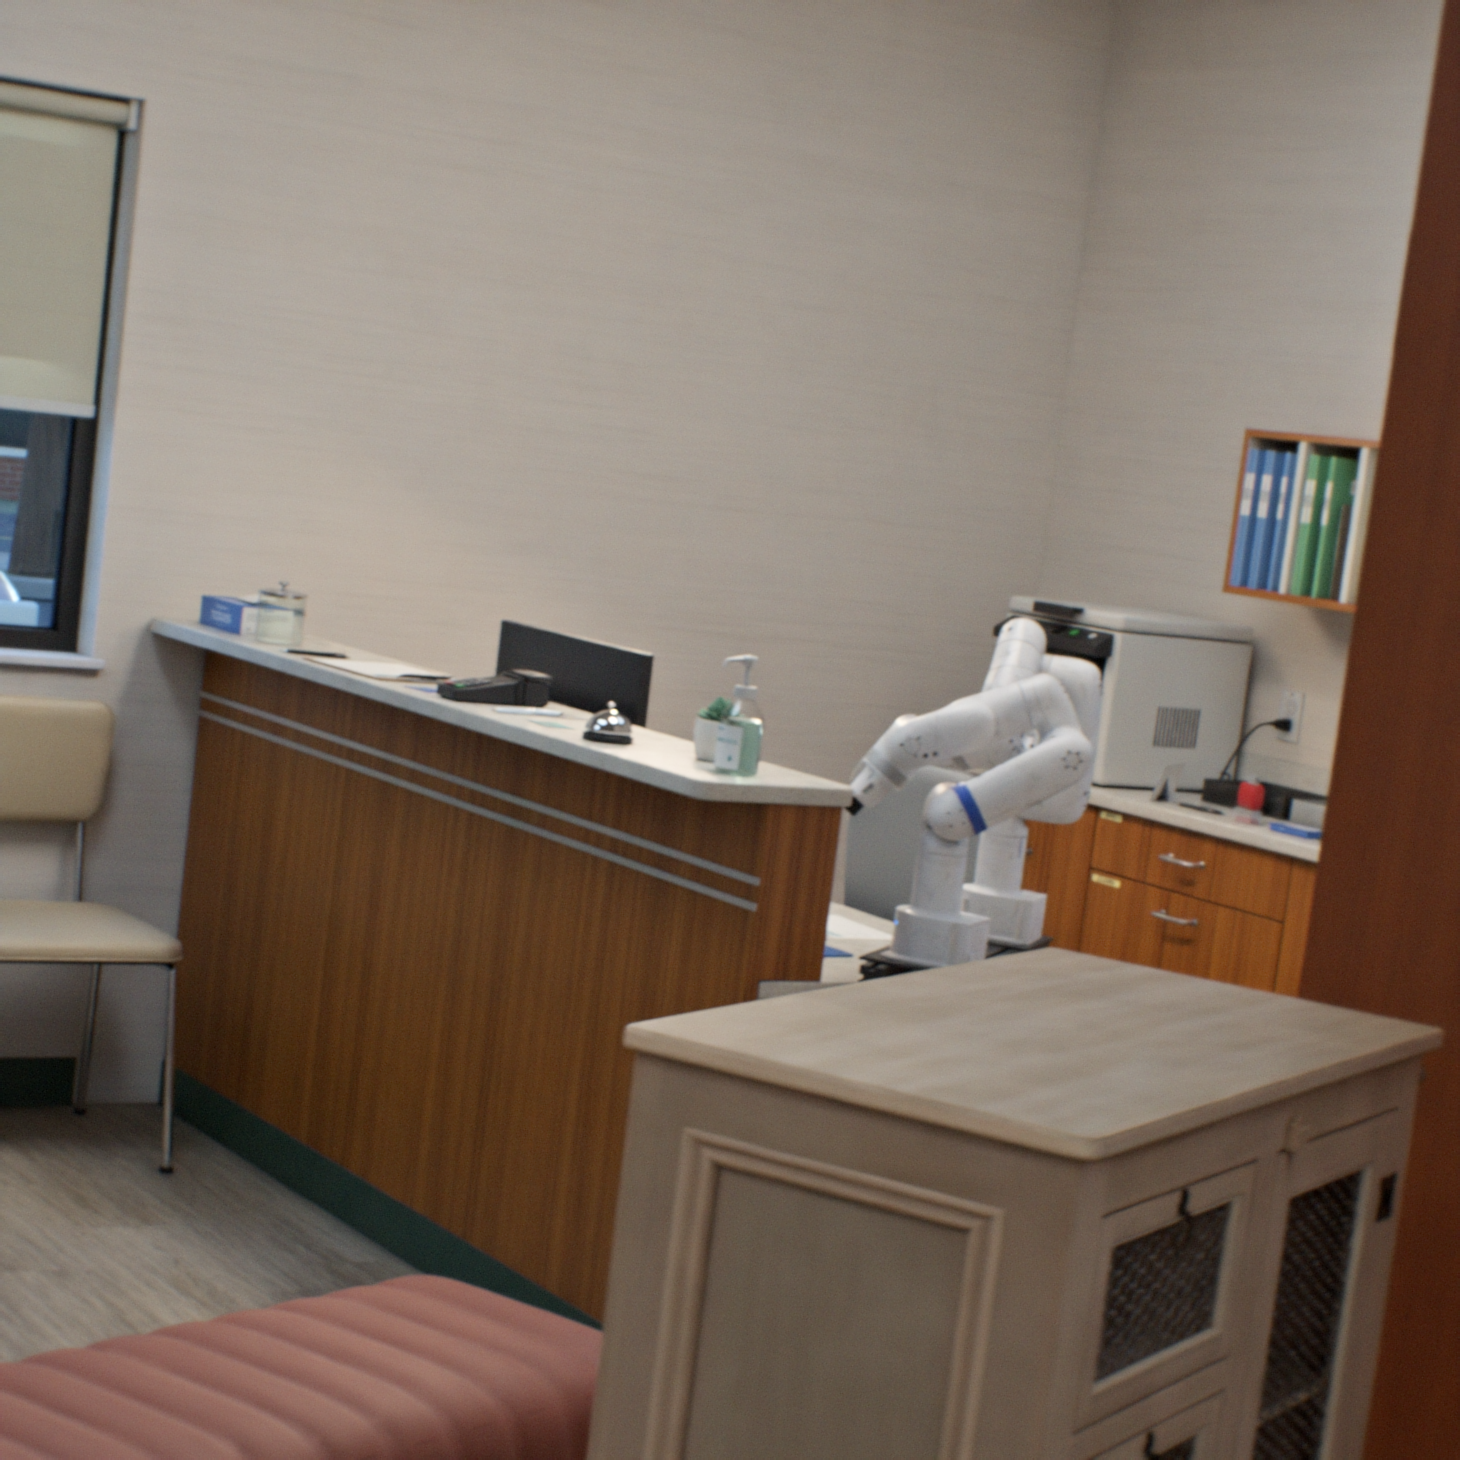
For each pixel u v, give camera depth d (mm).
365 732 5978
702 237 7124
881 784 4901
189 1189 6084
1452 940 3267
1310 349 7012
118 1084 6717
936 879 4917
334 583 6785
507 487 6969
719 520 7278
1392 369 3325
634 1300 2478
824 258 7308
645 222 7039
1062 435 7742
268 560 6693
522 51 6805
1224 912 6495
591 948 5239
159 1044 6752
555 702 5833
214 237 6505
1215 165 7300
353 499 6775
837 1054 2445
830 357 7364
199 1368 3531
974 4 7408
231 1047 6450
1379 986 3335
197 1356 3570
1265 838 6370
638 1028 2454
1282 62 7120
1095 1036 2663
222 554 6635
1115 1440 2415
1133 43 7563
